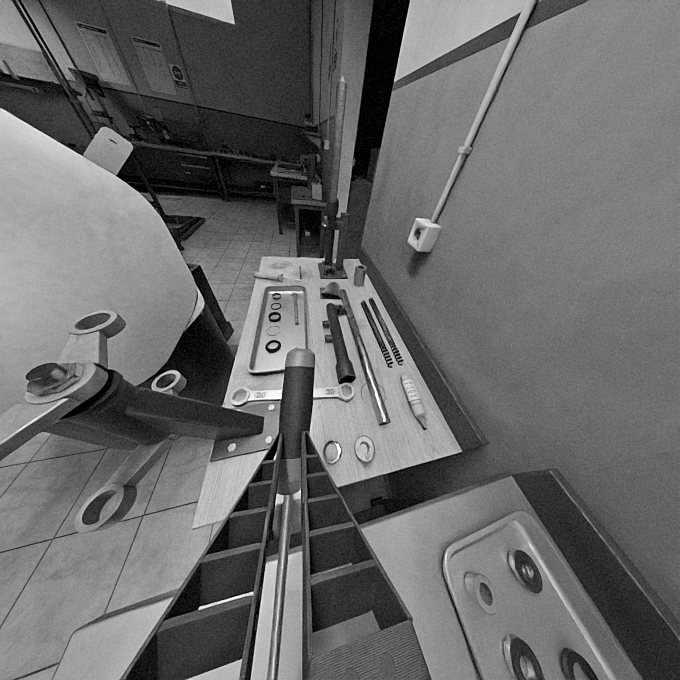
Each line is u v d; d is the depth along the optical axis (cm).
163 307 46.0
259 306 70.7
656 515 21.3
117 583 66.7
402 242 70.6
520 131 32.4
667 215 19.9
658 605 19.9
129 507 26.4
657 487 21.2
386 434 44.2
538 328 31.2
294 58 345.3
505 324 36.2
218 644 6.0
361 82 152.0
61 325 36.5
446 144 48.2
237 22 308.7
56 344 36.6
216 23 305.8
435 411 49.9
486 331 40.0
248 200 449.1
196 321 67.5
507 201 34.9
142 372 45.7
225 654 6.1
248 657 5.2
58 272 35.2
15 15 269.7
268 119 392.5
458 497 30.1
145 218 41.2
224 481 34.7
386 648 5.4
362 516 73.7
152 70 323.6
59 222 34.2
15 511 75.0
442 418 48.8
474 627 21.7
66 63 303.3
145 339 44.9
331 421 44.7
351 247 271.2
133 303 42.4
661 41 19.8
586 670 20.4
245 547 7.5
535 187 30.8
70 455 88.9
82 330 23.5
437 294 53.8
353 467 38.8
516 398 34.9
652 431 21.4
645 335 21.5
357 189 219.5
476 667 20.0
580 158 25.8
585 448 26.6
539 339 31.1
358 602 7.2
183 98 351.3
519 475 32.0
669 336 20.1
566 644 21.7
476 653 19.1
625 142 22.2
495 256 37.5
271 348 57.4
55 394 18.1
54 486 81.2
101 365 21.4
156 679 5.6
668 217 19.9
